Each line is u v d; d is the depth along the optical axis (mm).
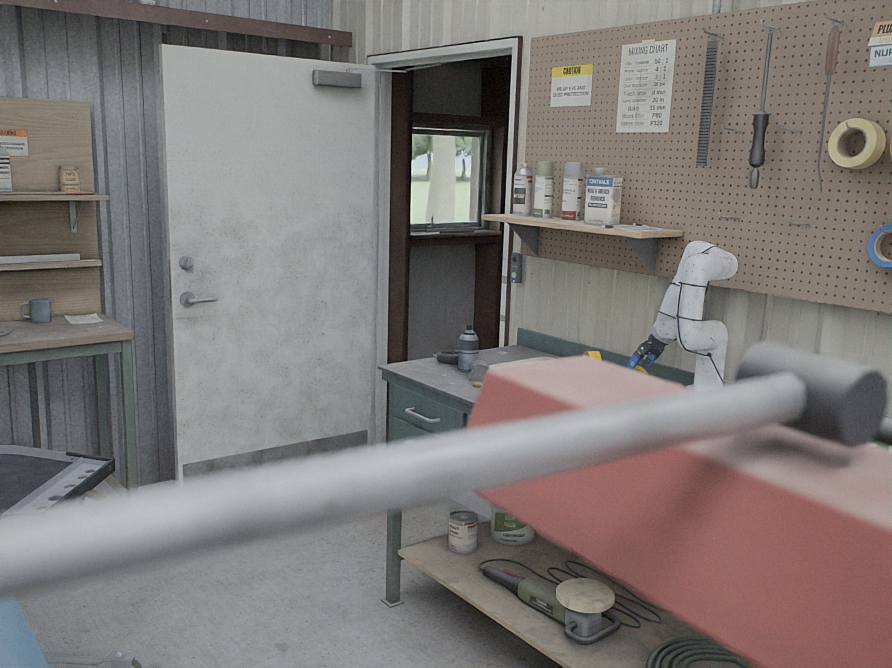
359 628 2955
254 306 3861
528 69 3236
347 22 4193
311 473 269
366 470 277
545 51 3063
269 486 260
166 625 2941
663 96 2677
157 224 3945
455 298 5101
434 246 4944
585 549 461
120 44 3707
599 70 2873
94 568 233
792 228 2382
